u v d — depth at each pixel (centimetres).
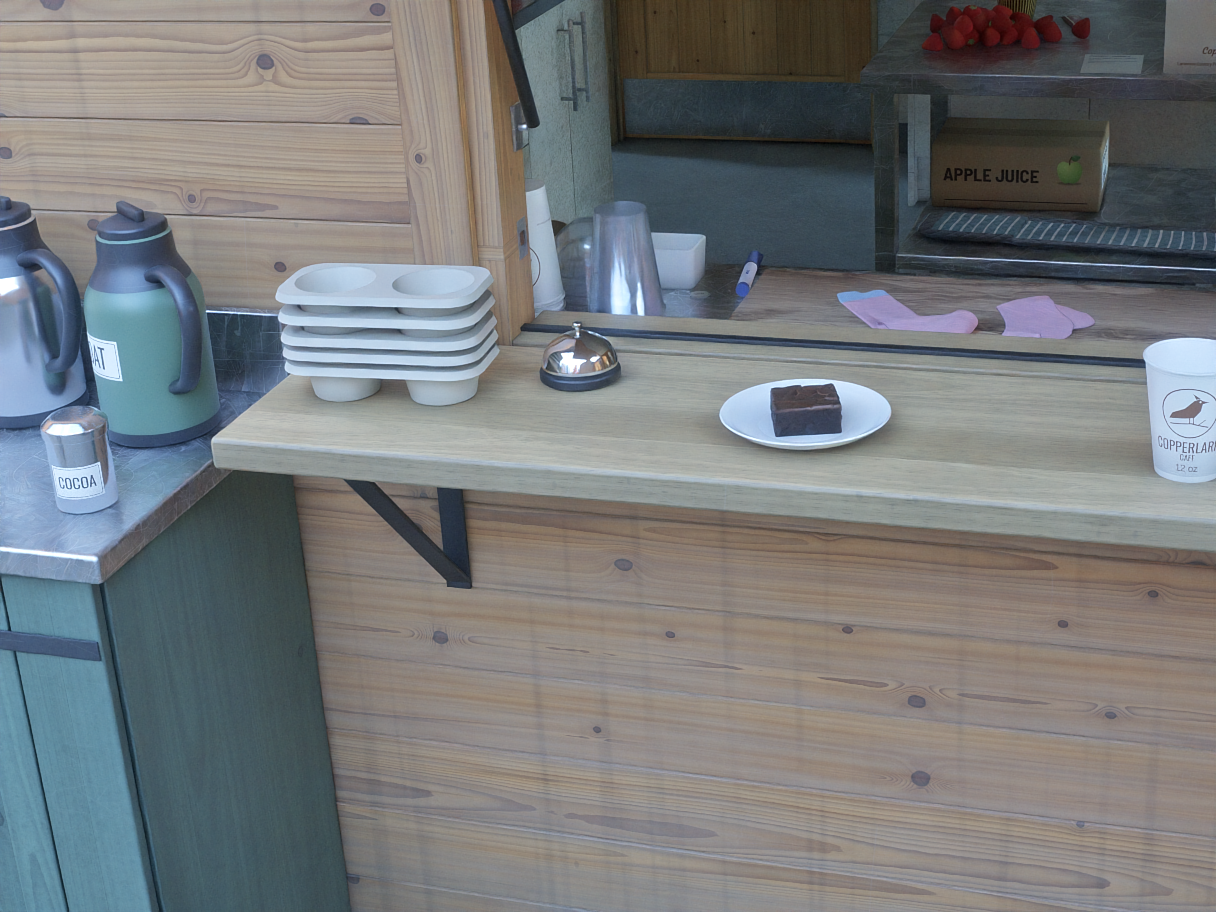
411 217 215.7
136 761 206.8
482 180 213.1
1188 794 216.6
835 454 187.3
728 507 184.6
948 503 177.5
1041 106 565.8
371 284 202.8
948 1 415.6
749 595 223.8
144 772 208.2
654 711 234.0
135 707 205.6
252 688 230.0
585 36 474.8
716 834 238.3
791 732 229.3
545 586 231.7
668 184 625.5
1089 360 203.4
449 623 238.1
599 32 496.2
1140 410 192.8
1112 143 563.7
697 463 187.3
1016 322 237.1
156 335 212.6
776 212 591.6
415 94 209.7
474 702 241.6
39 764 208.7
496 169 212.0
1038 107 566.2
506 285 217.3
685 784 236.8
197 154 223.1
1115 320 236.6
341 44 212.2
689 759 235.2
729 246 564.2
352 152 217.0
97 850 211.1
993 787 223.9
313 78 214.9
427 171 212.9
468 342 199.4
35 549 195.5
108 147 226.4
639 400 202.5
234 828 228.2
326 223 221.5
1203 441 175.0
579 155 488.7
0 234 218.3
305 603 241.6
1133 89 347.6
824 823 232.9
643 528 224.5
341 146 217.1
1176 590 207.6
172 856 215.0
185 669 214.9
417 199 214.6
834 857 234.4
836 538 217.5
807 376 205.8
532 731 240.7
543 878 249.3
